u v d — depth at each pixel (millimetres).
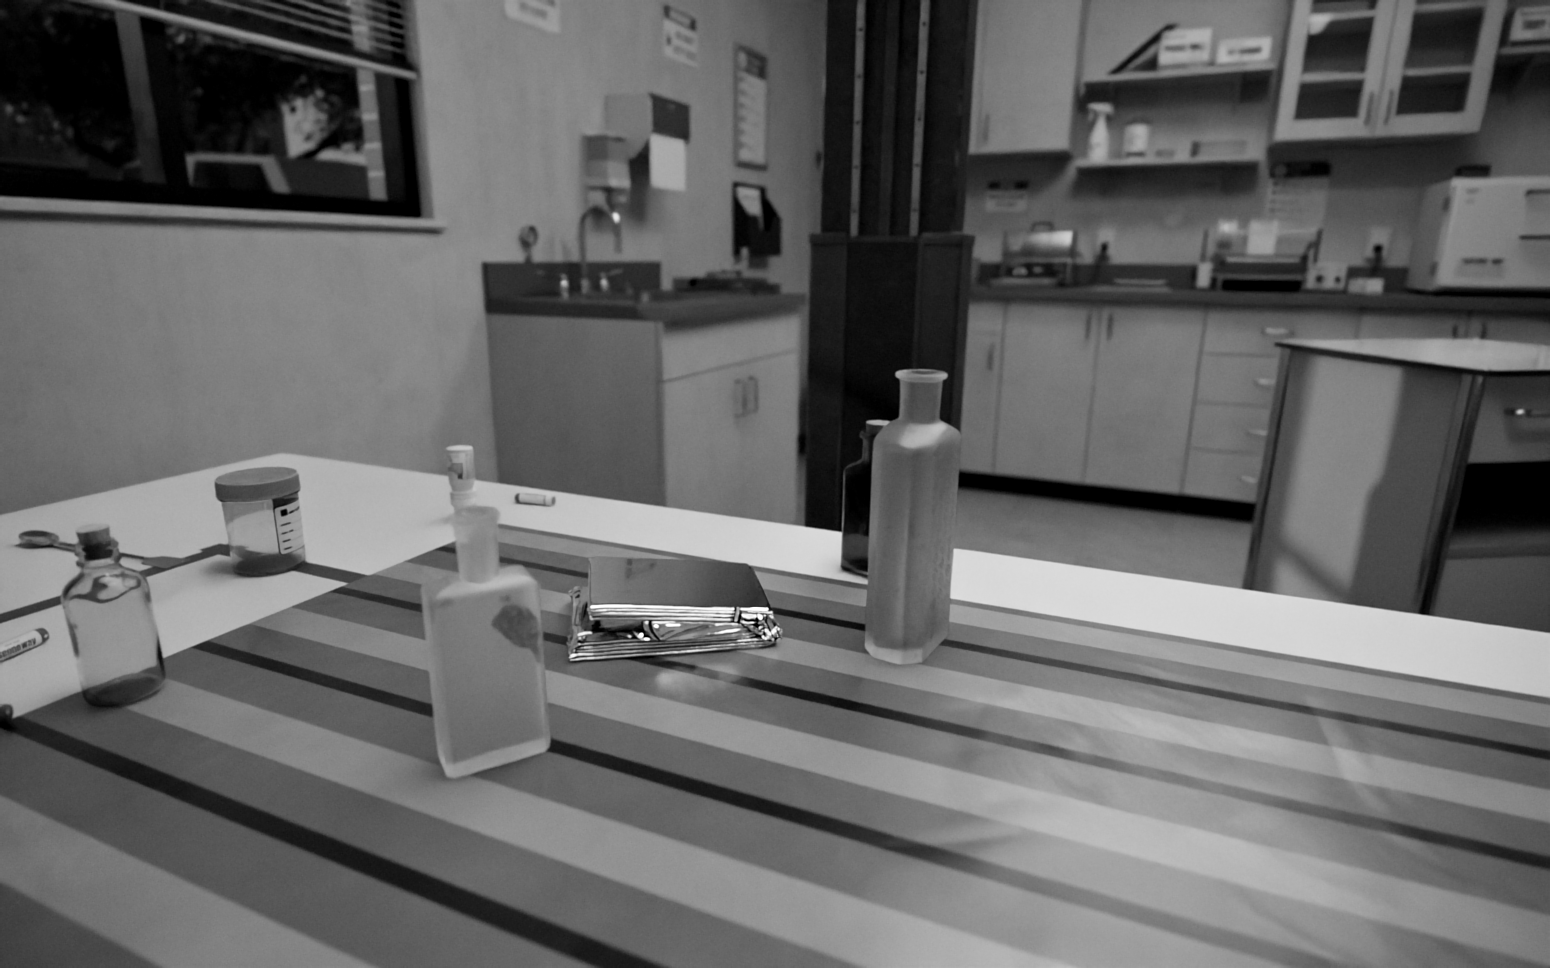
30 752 438
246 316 1737
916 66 1180
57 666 532
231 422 1734
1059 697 501
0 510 1399
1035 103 3586
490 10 2239
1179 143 3676
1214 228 3695
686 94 3155
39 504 1448
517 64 2350
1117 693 506
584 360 2245
